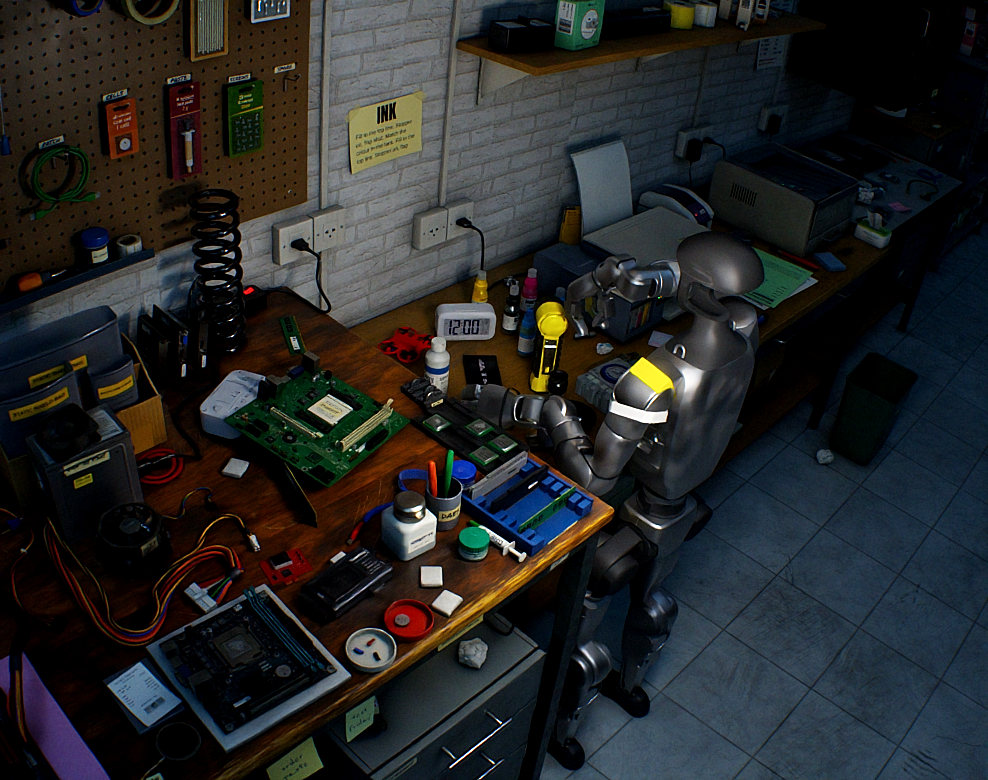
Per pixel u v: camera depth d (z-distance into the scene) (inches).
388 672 45.21
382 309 86.14
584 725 85.21
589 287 69.88
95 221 58.03
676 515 66.71
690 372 57.18
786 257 105.13
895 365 123.54
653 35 85.30
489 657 62.61
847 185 107.39
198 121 59.68
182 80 57.86
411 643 46.69
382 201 79.35
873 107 150.44
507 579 51.11
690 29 89.95
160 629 45.17
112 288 62.62
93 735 39.09
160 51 55.42
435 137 80.32
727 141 121.17
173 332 63.26
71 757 37.33
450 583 50.43
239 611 46.35
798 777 81.27
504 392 66.69
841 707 88.60
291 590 48.67
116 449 48.70
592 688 75.36
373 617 47.83
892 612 100.25
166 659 43.24
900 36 109.93
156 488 53.75
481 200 89.26
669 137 109.56
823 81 120.99
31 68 48.80
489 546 53.09
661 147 109.28
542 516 54.29
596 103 95.40
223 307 63.22
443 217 84.52
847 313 117.92
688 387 57.15
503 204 92.10
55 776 36.11
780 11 107.58
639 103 101.33
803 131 138.72
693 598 100.21
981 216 197.24
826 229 106.77
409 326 84.48
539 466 57.85
